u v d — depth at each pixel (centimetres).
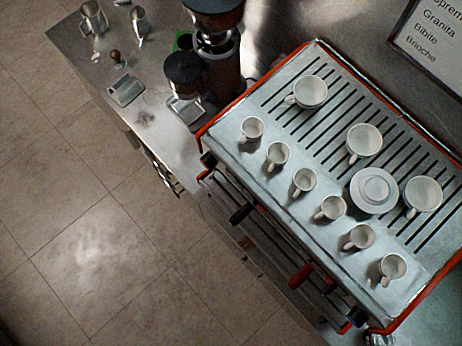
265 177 110.4
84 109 268.6
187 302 230.6
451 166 110.9
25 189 252.1
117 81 166.6
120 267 237.0
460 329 141.3
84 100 270.7
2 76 276.8
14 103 270.4
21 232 243.8
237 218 125.1
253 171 111.0
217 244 240.6
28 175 254.8
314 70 120.5
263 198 108.6
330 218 101.5
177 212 246.7
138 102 169.6
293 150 112.8
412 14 90.4
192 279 234.5
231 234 152.2
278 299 203.8
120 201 249.2
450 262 101.9
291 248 138.1
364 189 101.3
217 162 117.5
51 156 258.6
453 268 147.7
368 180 102.4
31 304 231.1
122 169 255.5
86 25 177.1
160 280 234.5
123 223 244.9
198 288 232.9
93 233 243.2
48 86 274.1
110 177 254.0
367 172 103.9
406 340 140.4
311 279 134.9
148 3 184.9
